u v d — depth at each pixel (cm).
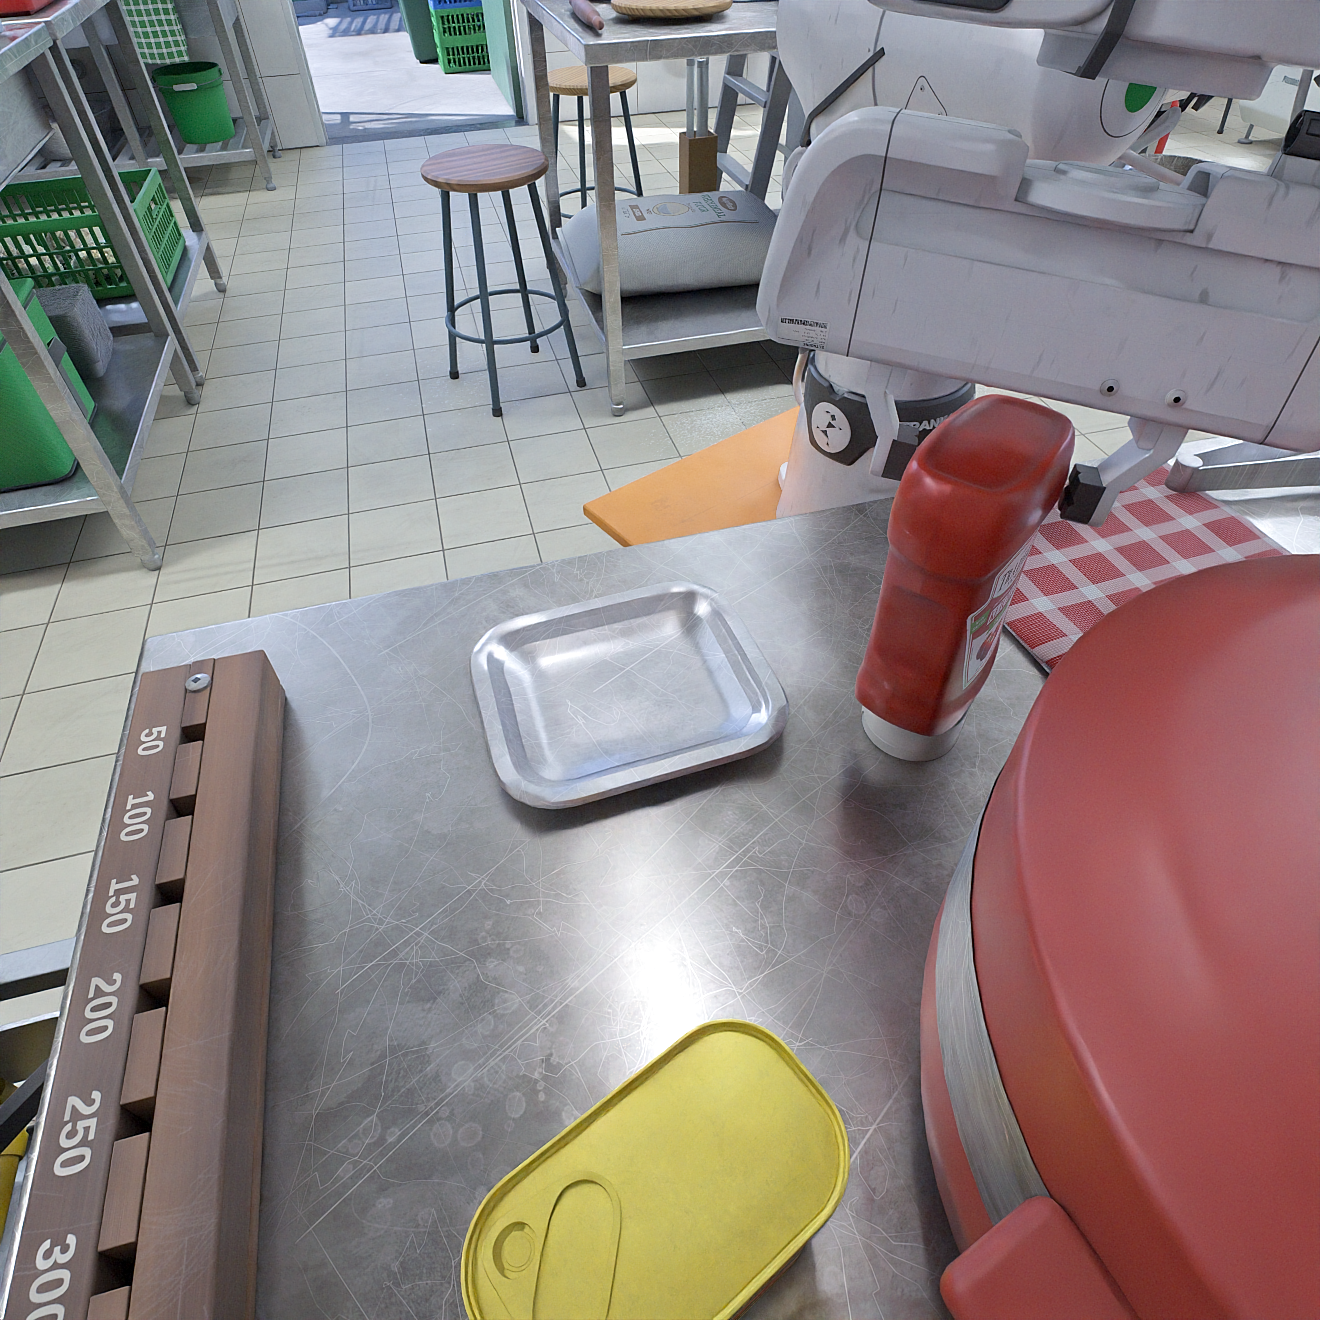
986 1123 20.5
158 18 306.0
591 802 39.3
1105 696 21.5
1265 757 19.3
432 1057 31.4
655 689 43.9
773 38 166.4
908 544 30.6
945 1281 16.4
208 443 213.8
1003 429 31.2
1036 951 17.6
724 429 213.0
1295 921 16.5
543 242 203.5
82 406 179.8
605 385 230.5
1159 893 17.2
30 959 72.1
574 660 45.5
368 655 46.5
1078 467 31.7
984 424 31.5
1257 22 19.9
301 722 43.2
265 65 378.7
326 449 210.4
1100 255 25.8
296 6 685.0
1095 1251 16.5
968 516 28.5
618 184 353.9
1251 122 372.4
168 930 31.6
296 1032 32.1
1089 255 25.9
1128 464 30.0
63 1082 27.8
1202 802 18.6
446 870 37.0
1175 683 21.2
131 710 44.0
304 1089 30.7
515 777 38.5
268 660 42.6
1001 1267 16.3
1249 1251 13.5
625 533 69.1
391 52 567.9
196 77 338.2
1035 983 17.6
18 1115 62.6
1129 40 21.6
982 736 41.6
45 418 162.1
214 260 274.8
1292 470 54.2
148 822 35.0
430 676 45.3
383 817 39.0
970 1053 21.3
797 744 41.5
